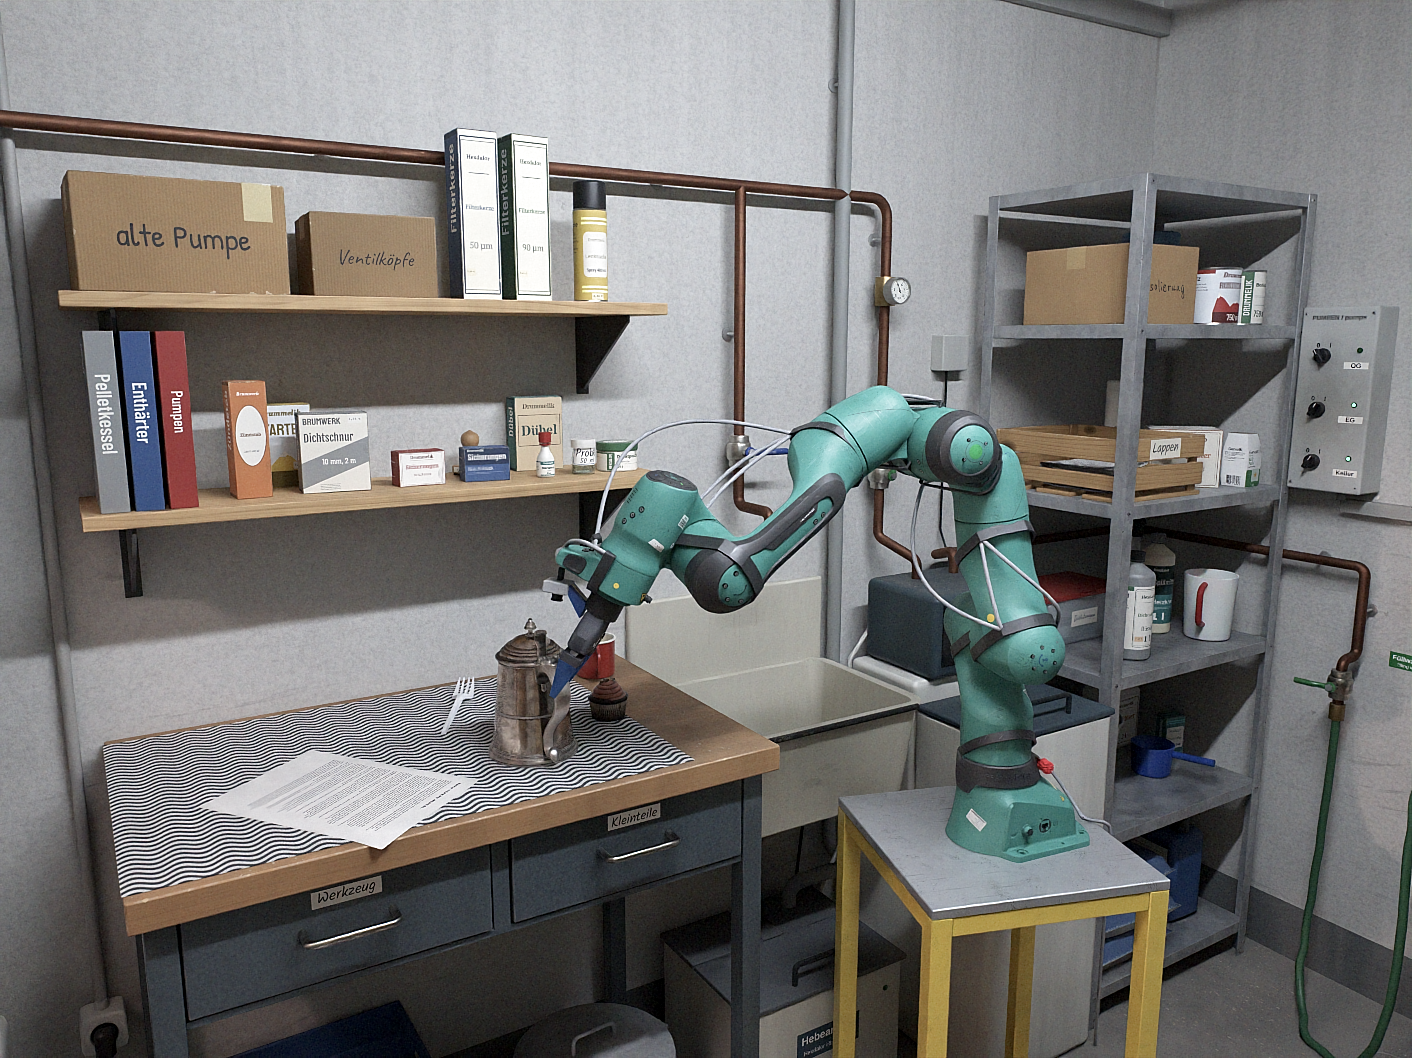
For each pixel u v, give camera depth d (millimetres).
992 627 1527
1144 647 2277
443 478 1682
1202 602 2381
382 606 1812
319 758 1541
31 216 1470
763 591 2211
